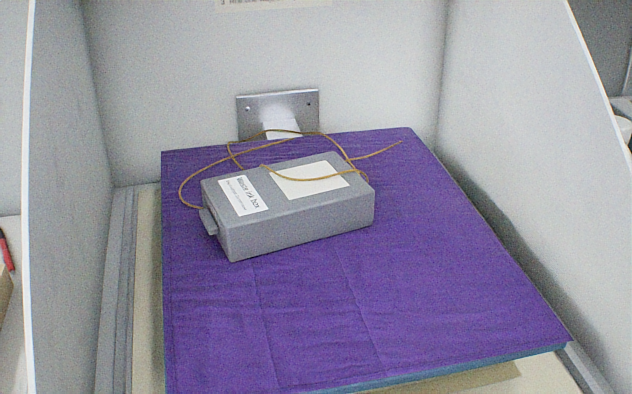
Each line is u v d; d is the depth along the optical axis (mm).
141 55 802
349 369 475
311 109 893
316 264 588
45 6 542
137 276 715
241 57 836
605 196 558
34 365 396
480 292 551
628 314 537
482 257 595
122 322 637
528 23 653
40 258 452
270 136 846
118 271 732
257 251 593
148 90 831
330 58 865
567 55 590
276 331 511
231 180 634
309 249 608
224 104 867
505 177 757
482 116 800
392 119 940
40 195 474
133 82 820
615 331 559
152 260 741
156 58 809
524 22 661
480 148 818
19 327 707
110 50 788
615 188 541
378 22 851
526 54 668
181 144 886
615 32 1000
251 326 516
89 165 710
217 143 898
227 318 524
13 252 835
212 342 500
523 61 677
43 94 514
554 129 633
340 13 832
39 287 438
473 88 815
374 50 872
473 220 650
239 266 585
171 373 470
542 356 603
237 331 511
